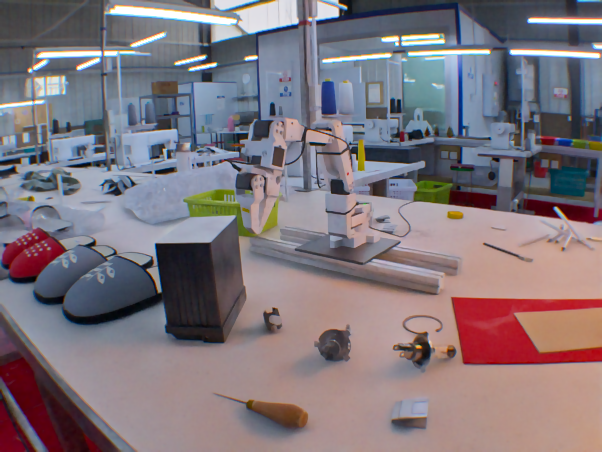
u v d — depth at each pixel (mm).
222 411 425
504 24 7525
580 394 394
